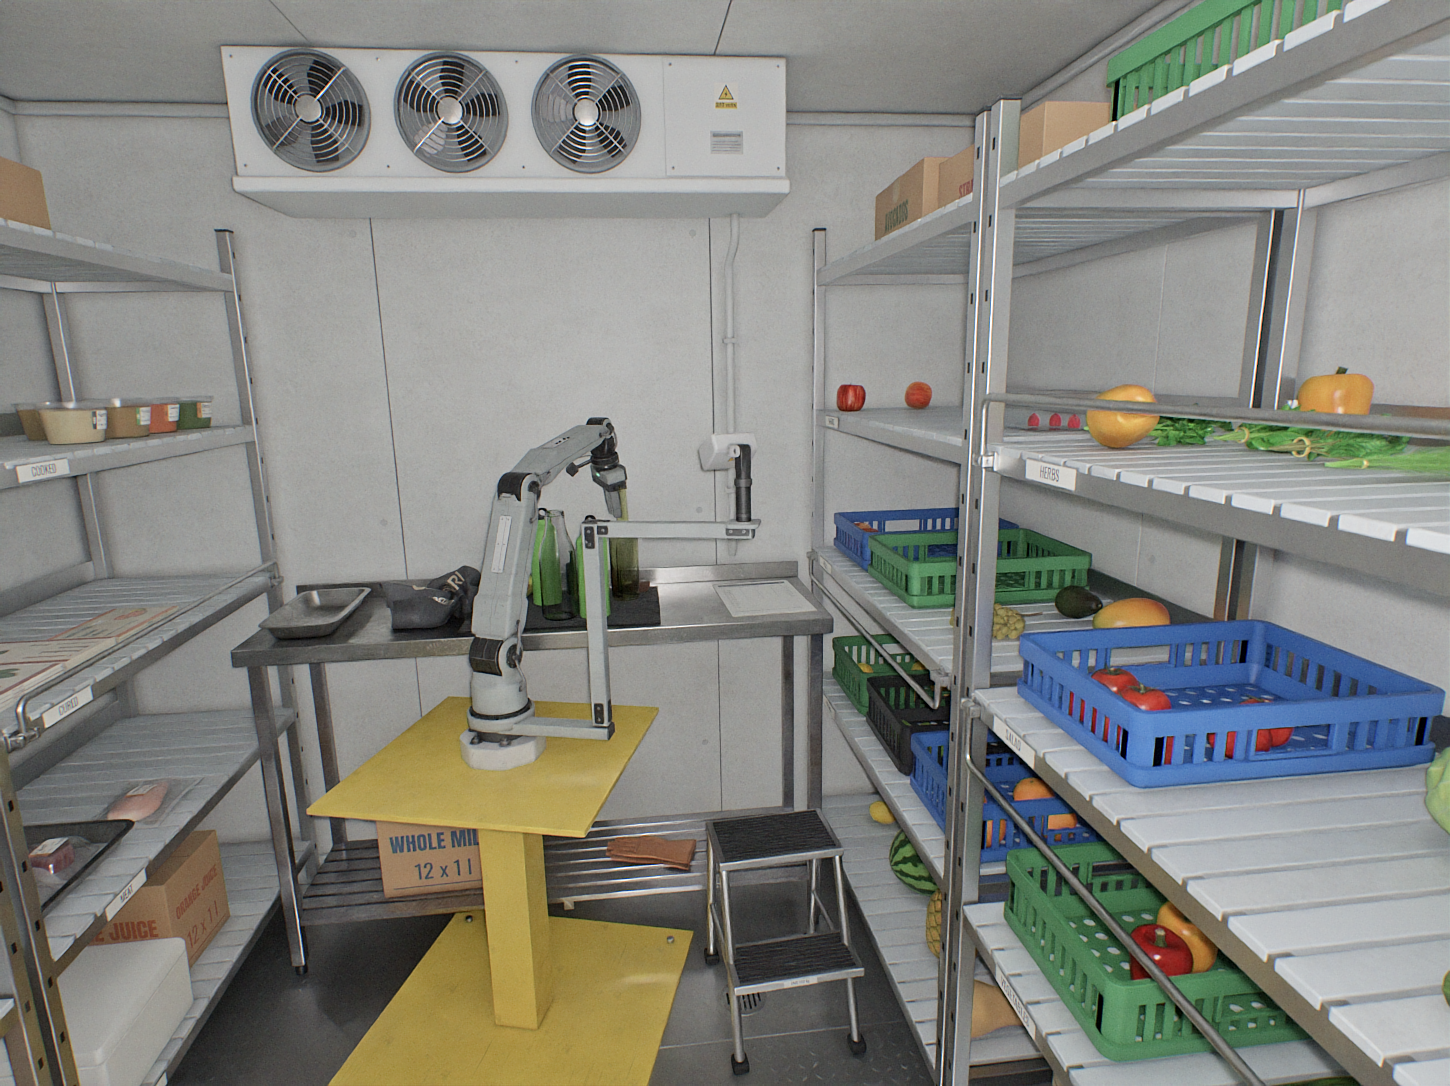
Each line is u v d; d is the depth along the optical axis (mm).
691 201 1828
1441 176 979
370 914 1998
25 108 1884
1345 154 972
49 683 1271
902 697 2076
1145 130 809
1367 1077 607
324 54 1598
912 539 1952
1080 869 1312
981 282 1195
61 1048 1284
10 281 1814
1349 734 1089
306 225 2020
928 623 1597
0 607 1772
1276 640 1224
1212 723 943
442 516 2206
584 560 1555
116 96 1871
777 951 1761
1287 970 677
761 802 2497
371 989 1956
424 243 2060
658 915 2199
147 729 2100
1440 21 521
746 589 2199
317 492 2155
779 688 2426
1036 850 1294
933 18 1541
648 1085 1678
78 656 1455
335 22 1504
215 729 2091
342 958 2062
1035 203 1135
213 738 2039
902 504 2352
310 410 2111
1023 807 1436
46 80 1763
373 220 2036
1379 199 1100
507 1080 1681
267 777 1890
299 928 1978
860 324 2231
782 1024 1826
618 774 1622
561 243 2098
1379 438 858
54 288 1950
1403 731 982
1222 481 781
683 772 2446
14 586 1836
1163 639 1239
